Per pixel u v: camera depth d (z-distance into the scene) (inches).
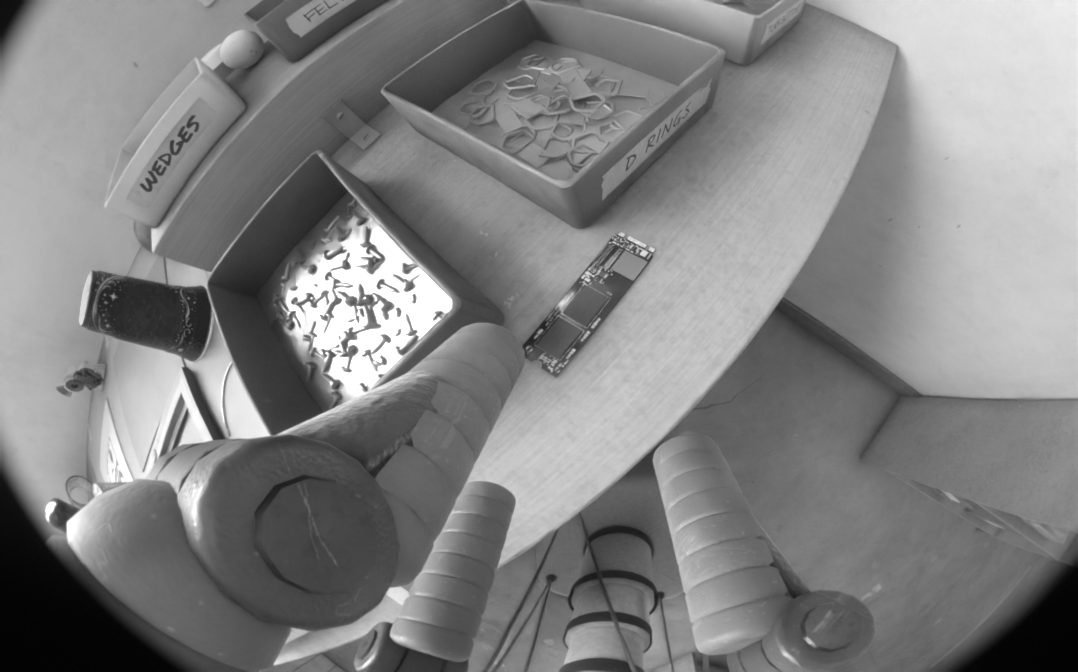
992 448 12.32
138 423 6.82
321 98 7.40
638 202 6.76
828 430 31.20
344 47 6.81
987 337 13.75
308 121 7.56
